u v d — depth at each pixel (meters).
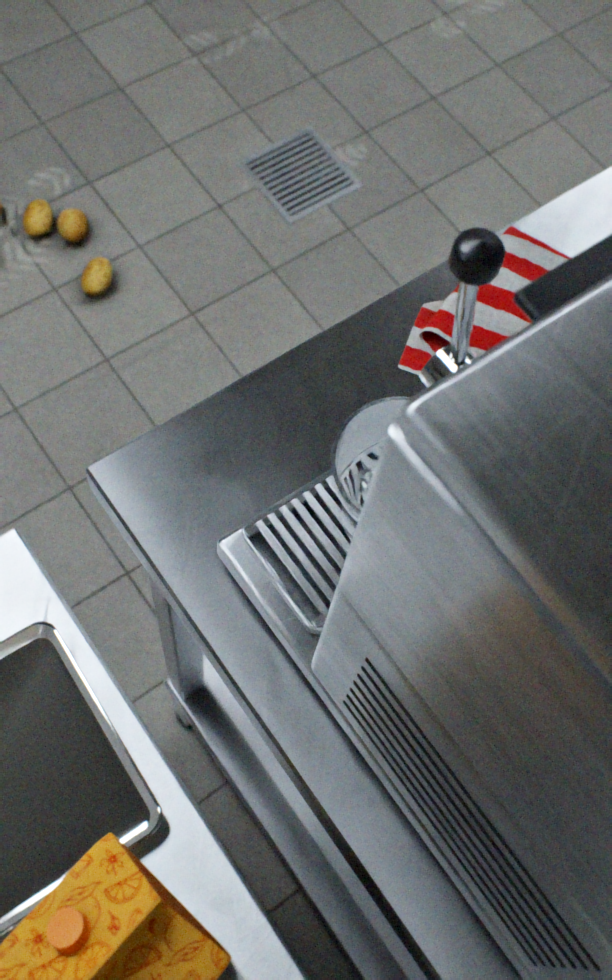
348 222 2.066
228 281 1.981
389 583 0.458
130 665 1.639
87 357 1.883
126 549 1.725
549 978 0.588
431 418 0.351
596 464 0.348
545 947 0.560
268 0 2.329
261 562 0.713
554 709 0.375
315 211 2.072
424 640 0.458
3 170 2.058
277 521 0.726
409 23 2.330
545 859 0.478
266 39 2.274
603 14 2.392
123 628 1.665
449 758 0.524
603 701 0.337
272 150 2.132
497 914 0.610
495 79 2.273
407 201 2.102
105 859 0.485
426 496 0.371
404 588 0.444
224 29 2.278
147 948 0.460
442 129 2.196
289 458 0.812
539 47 2.328
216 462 0.806
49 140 2.101
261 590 0.720
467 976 0.659
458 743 0.497
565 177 2.162
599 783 0.376
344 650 0.588
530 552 0.334
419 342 0.868
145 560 0.776
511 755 0.441
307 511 0.746
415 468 0.366
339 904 1.304
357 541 0.465
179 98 2.178
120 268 1.975
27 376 1.856
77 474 1.779
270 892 1.508
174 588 0.758
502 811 0.497
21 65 2.186
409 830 0.695
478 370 0.361
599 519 0.339
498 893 0.584
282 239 2.035
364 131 2.177
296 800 1.355
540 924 0.544
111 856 0.485
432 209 2.097
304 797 0.728
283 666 0.738
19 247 1.979
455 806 0.561
